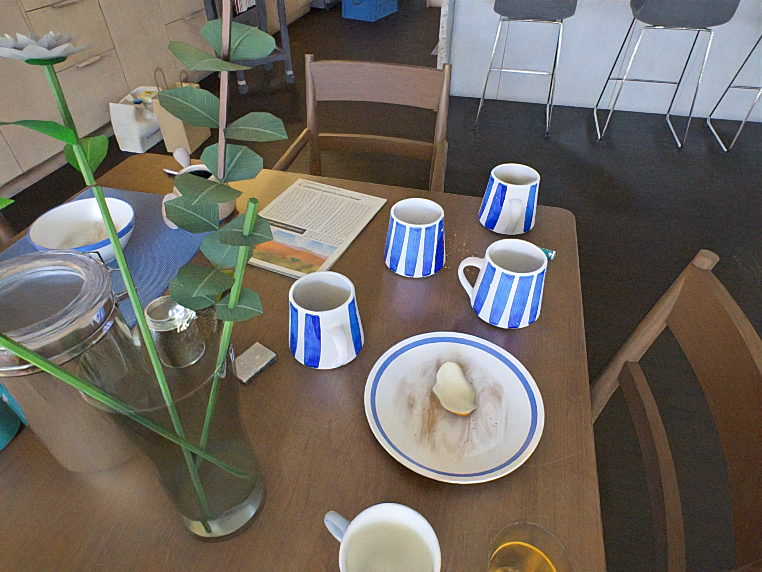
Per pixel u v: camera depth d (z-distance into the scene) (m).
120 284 0.747
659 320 0.709
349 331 0.604
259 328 0.680
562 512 0.490
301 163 2.648
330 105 3.279
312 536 0.471
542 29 3.030
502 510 0.491
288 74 3.540
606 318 1.754
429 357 0.631
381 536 0.437
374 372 0.599
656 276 1.933
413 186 2.465
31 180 2.446
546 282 0.757
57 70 2.411
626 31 2.931
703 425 1.425
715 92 3.023
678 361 1.605
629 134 2.938
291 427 0.561
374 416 0.554
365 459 0.531
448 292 0.738
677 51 2.934
